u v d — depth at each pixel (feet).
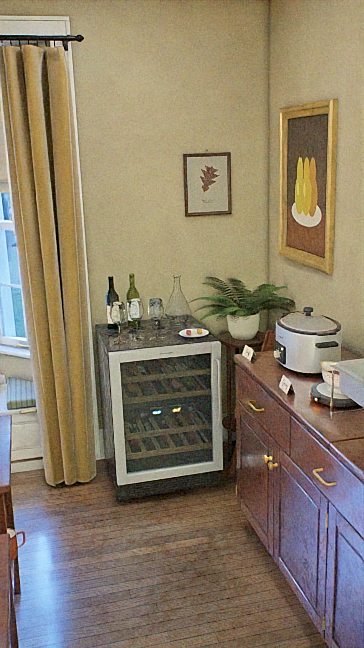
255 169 12.333
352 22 8.910
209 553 9.823
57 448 11.735
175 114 11.714
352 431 6.997
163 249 12.281
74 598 8.932
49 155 10.889
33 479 12.236
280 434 8.148
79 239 11.008
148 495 11.363
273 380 8.598
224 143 12.063
